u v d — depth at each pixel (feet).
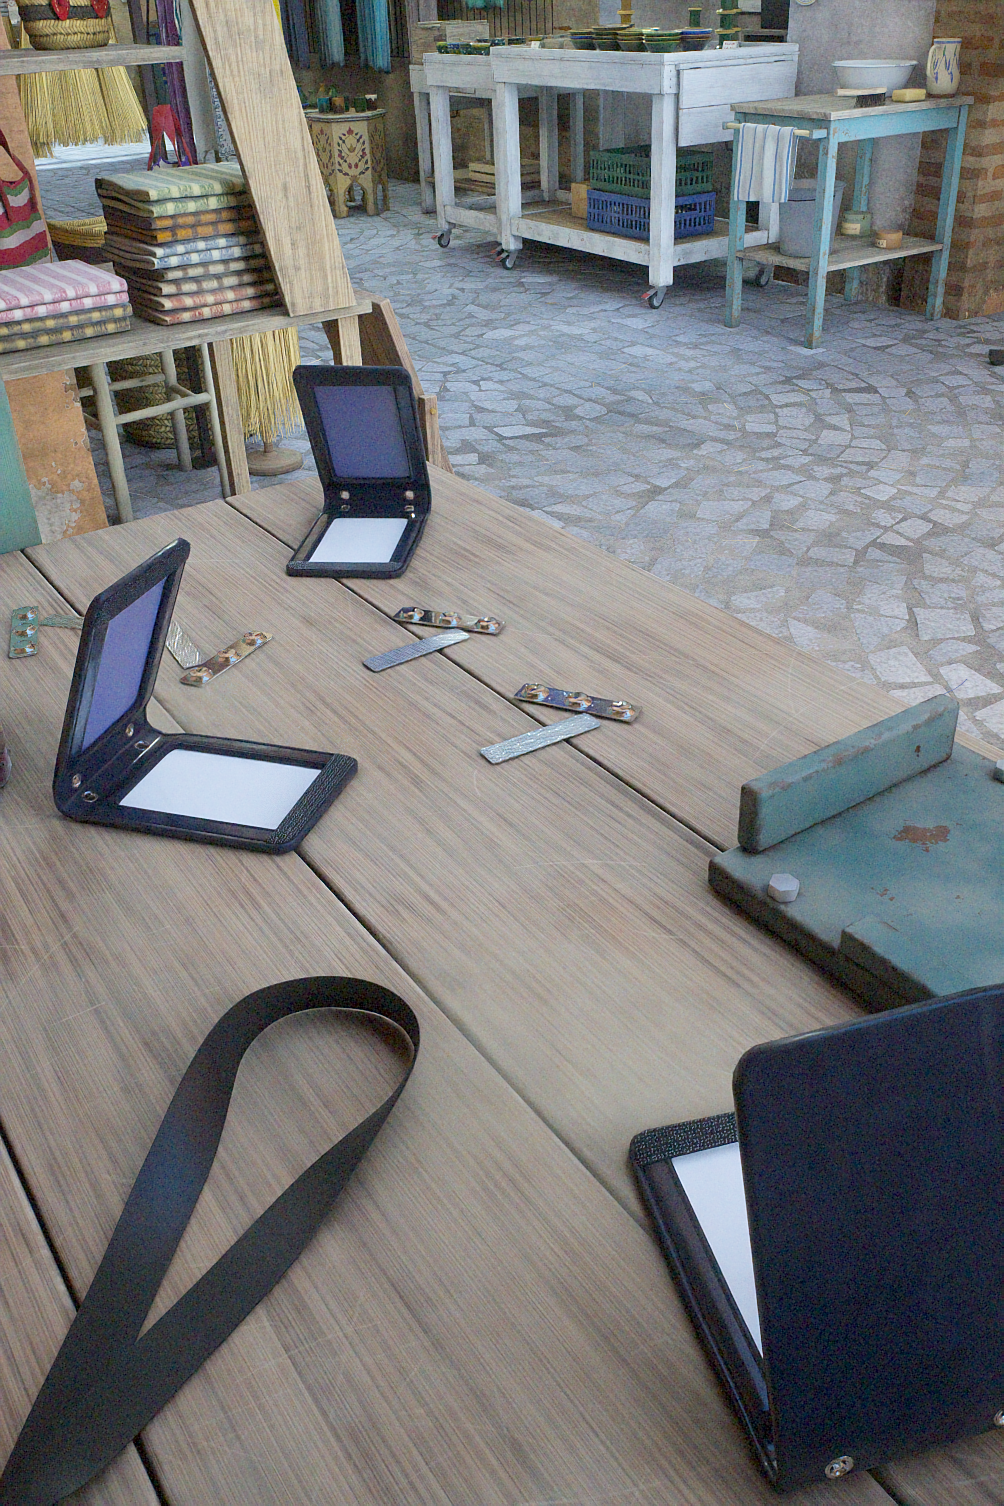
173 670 2.242
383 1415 1.070
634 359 13.625
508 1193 1.262
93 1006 1.513
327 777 1.886
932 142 14.135
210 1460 1.041
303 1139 1.329
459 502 2.896
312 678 2.199
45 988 1.543
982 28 13.186
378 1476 1.026
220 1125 1.341
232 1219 1.246
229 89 6.380
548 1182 1.272
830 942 1.498
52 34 6.448
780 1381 0.952
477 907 1.649
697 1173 1.262
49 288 6.654
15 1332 1.147
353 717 2.079
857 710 2.042
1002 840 1.655
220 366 9.279
